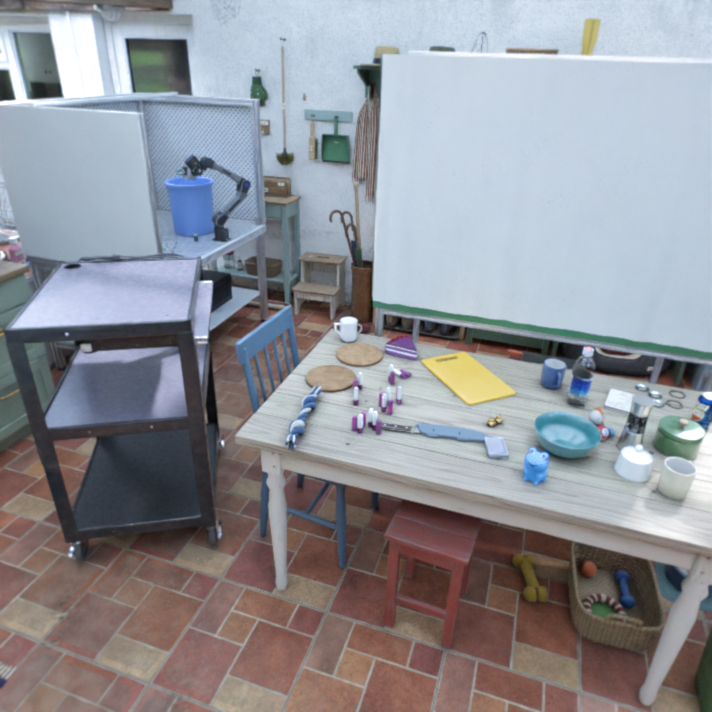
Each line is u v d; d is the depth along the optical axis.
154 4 3.926
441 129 2.078
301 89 4.080
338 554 2.273
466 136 2.056
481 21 3.541
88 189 2.917
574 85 1.884
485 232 2.192
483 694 1.852
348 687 1.860
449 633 1.950
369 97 3.933
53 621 2.045
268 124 4.254
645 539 1.485
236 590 2.184
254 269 4.610
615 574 2.254
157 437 2.711
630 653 1.994
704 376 3.537
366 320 4.391
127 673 1.883
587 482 1.645
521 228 2.145
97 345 1.887
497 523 2.537
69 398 2.127
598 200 2.018
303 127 4.197
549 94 1.919
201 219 3.665
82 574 2.231
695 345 2.124
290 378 2.127
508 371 2.220
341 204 4.366
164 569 2.263
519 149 2.020
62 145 2.849
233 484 2.719
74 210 3.006
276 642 1.995
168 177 4.139
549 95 1.920
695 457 1.754
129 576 2.229
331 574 2.263
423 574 2.275
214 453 2.605
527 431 1.863
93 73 4.550
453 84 1.999
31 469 2.777
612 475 1.676
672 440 1.732
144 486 2.405
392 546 1.876
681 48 3.282
